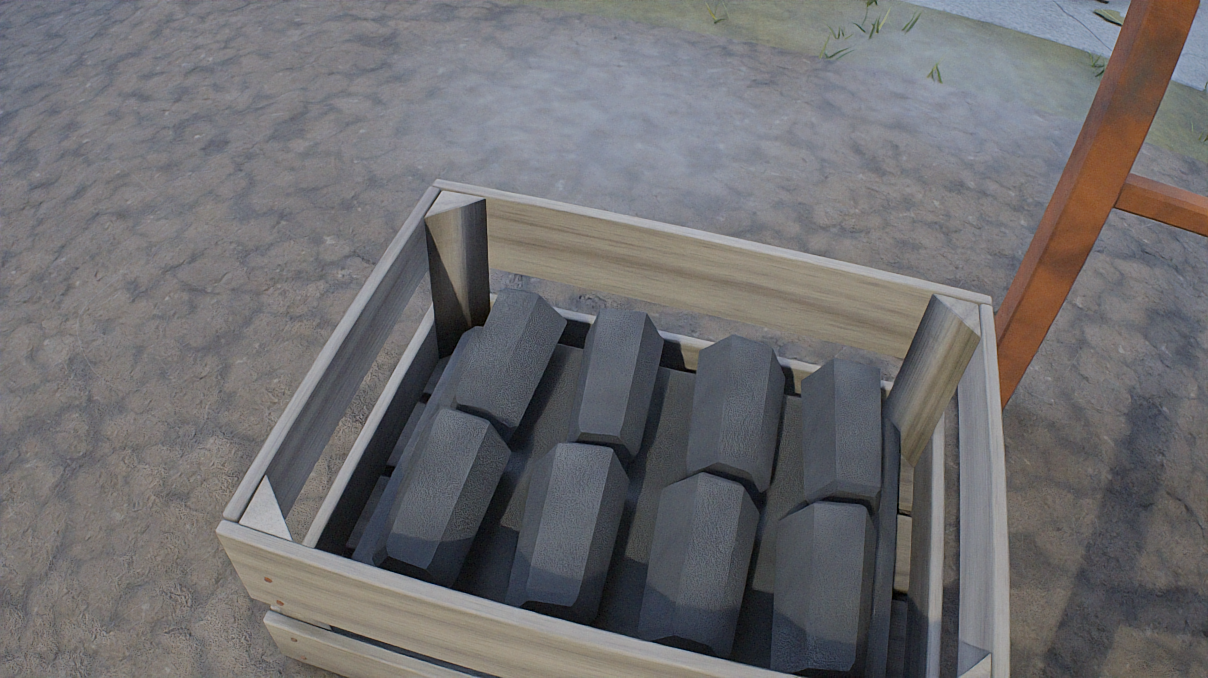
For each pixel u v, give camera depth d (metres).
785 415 0.555
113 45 0.972
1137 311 0.731
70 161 0.798
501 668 0.395
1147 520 0.573
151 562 0.510
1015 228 0.799
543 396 0.555
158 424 0.584
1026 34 1.124
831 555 0.434
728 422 0.494
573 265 0.575
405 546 0.426
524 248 0.575
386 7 1.036
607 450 0.468
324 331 0.655
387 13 1.024
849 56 1.012
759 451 0.490
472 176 0.797
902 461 0.591
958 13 1.148
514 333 0.531
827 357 0.666
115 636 0.473
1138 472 0.603
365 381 0.624
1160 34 0.396
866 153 0.865
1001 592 0.376
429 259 0.561
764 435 0.501
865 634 0.421
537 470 0.482
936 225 0.791
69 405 0.589
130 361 0.622
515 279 0.705
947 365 0.526
